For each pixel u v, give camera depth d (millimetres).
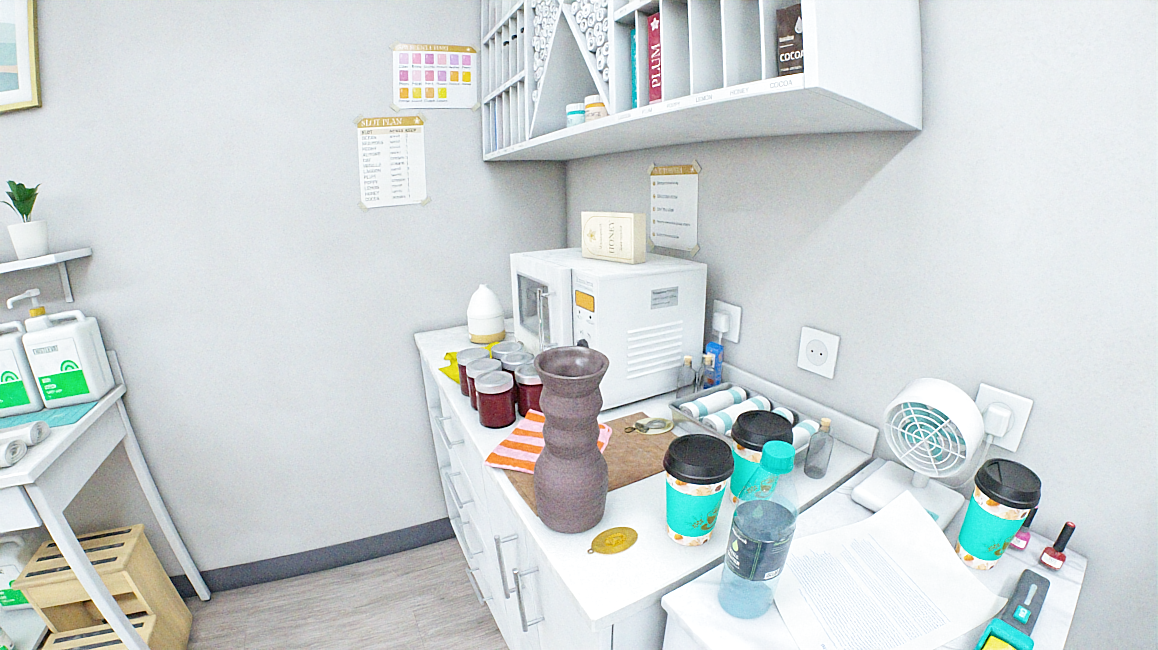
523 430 826
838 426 757
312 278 1247
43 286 803
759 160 842
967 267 525
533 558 637
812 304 794
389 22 1147
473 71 1321
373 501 1513
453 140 1357
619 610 451
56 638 702
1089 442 385
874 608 400
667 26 595
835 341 750
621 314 859
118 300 940
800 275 808
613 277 828
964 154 495
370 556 1546
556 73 953
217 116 979
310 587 1365
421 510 1621
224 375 1161
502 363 939
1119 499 347
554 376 489
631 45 700
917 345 616
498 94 1232
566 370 563
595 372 545
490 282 1547
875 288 671
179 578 1161
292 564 1387
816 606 419
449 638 1236
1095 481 376
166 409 1076
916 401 502
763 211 860
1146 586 305
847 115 524
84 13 687
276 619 1195
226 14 902
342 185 1225
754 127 712
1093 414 381
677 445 550
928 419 524
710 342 972
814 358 796
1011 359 481
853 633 375
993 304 497
